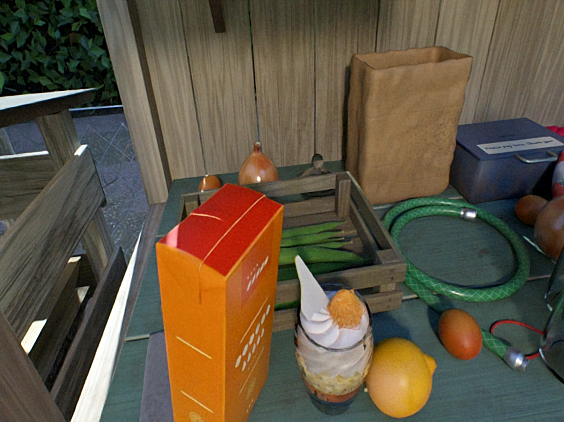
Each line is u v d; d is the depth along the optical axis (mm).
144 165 680
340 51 676
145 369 392
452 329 368
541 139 614
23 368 256
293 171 749
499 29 695
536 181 608
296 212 599
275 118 721
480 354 386
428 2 655
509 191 611
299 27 647
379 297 418
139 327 442
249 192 279
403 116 558
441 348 395
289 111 718
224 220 242
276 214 267
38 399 269
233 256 222
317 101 716
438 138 590
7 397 238
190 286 221
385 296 418
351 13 647
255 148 590
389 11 654
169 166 740
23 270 472
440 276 483
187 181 740
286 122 728
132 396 371
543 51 727
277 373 382
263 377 360
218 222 239
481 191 603
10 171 693
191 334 246
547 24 702
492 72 734
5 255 442
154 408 357
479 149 598
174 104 683
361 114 575
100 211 745
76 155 646
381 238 456
